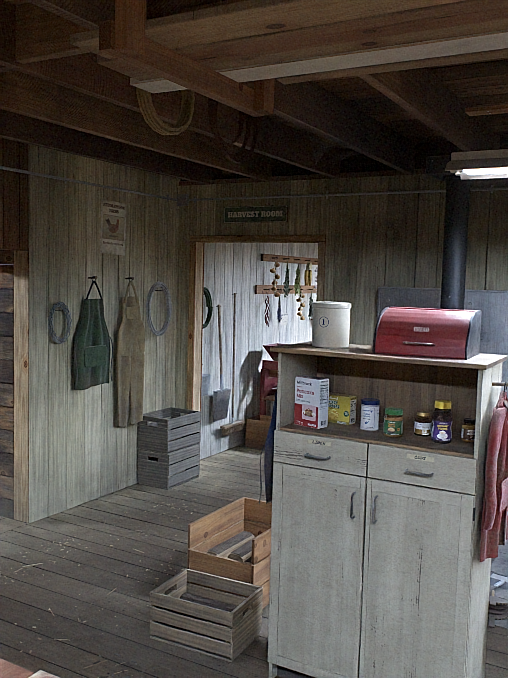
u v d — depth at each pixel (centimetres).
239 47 167.2
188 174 597.9
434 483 275.3
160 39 163.1
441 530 275.0
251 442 756.2
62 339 515.8
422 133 500.3
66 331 525.8
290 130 489.5
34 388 507.0
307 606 305.9
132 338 589.9
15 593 398.7
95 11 232.5
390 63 177.3
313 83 376.9
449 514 273.1
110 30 151.2
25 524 508.3
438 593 277.1
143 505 557.0
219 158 525.9
